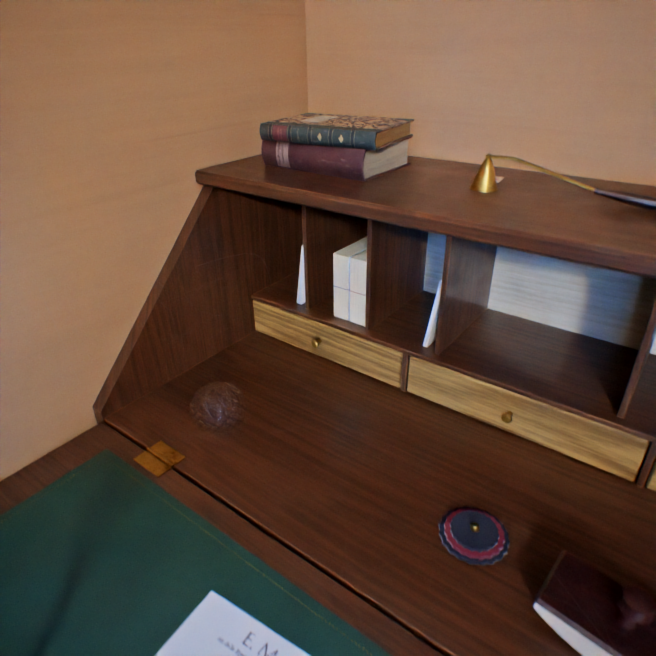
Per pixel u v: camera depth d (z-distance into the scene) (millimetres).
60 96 580
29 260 605
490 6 674
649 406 604
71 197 623
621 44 607
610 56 618
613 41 610
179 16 666
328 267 841
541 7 640
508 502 575
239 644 445
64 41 567
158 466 631
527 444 655
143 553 526
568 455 631
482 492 588
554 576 458
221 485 604
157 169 705
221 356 849
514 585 488
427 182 664
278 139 715
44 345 649
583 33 625
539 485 595
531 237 490
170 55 672
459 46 717
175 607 475
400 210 567
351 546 529
